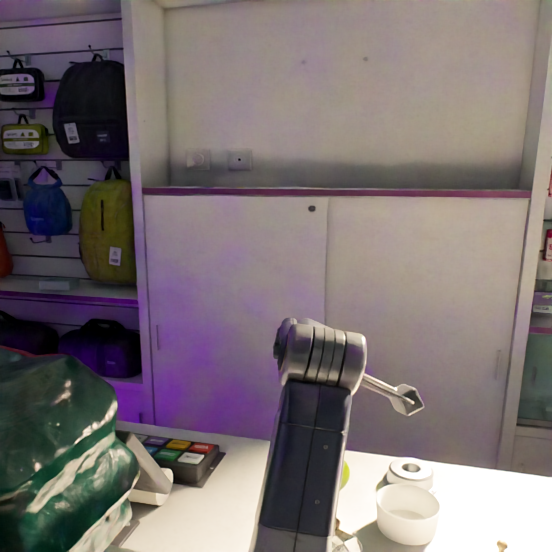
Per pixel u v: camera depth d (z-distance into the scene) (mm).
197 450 904
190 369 1888
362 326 1708
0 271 2115
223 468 900
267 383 1822
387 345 1702
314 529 384
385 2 1645
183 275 1808
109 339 1998
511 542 720
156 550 701
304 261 1686
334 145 1786
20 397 424
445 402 1696
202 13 1795
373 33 1674
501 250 1546
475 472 891
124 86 1802
